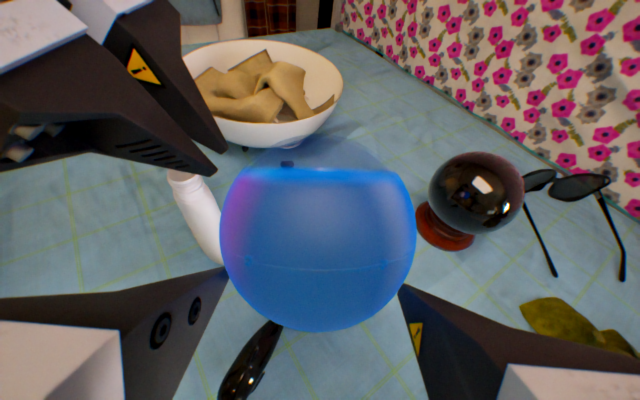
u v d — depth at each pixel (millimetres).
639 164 393
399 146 467
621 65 368
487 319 75
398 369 249
